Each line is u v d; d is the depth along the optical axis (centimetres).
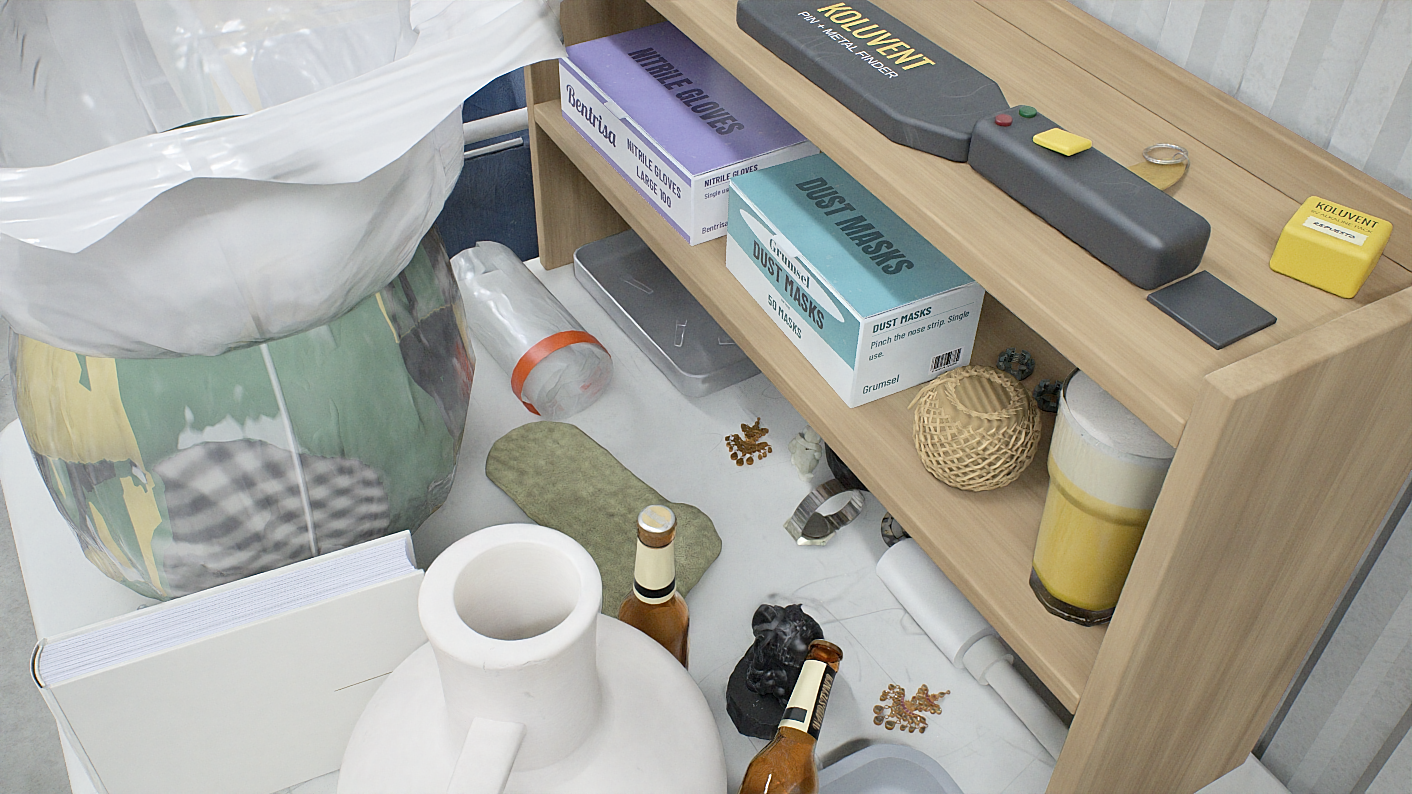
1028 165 69.2
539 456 113.9
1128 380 60.8
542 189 128.5
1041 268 67.0
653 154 105.5
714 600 103.2
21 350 88.2
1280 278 66.7
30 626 190.8
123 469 87.3
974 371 84.5
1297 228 65.1
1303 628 80.3
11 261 71.9
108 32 100.1
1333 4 72.3
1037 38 85.7
